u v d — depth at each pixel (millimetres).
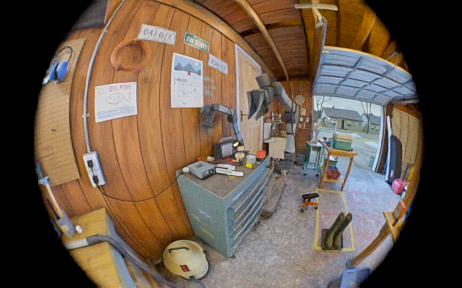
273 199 1426
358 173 1614
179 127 761
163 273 404
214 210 540
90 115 253
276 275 438
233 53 1153
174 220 746
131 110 464
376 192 685
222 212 500
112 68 293
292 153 674
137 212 492
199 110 892
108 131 363
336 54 688
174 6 376
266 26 1360
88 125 250
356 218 603
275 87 471
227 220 532
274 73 2742
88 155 244
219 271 559
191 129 852
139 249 411
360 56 400
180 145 785
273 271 494
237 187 565
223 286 386
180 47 615
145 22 308
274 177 2048
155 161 630
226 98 1158
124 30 227
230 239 605
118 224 348
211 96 980
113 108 369
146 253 448
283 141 2538
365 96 1213
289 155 689
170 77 629
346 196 1140
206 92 923
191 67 745
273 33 1070
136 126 507
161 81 584
